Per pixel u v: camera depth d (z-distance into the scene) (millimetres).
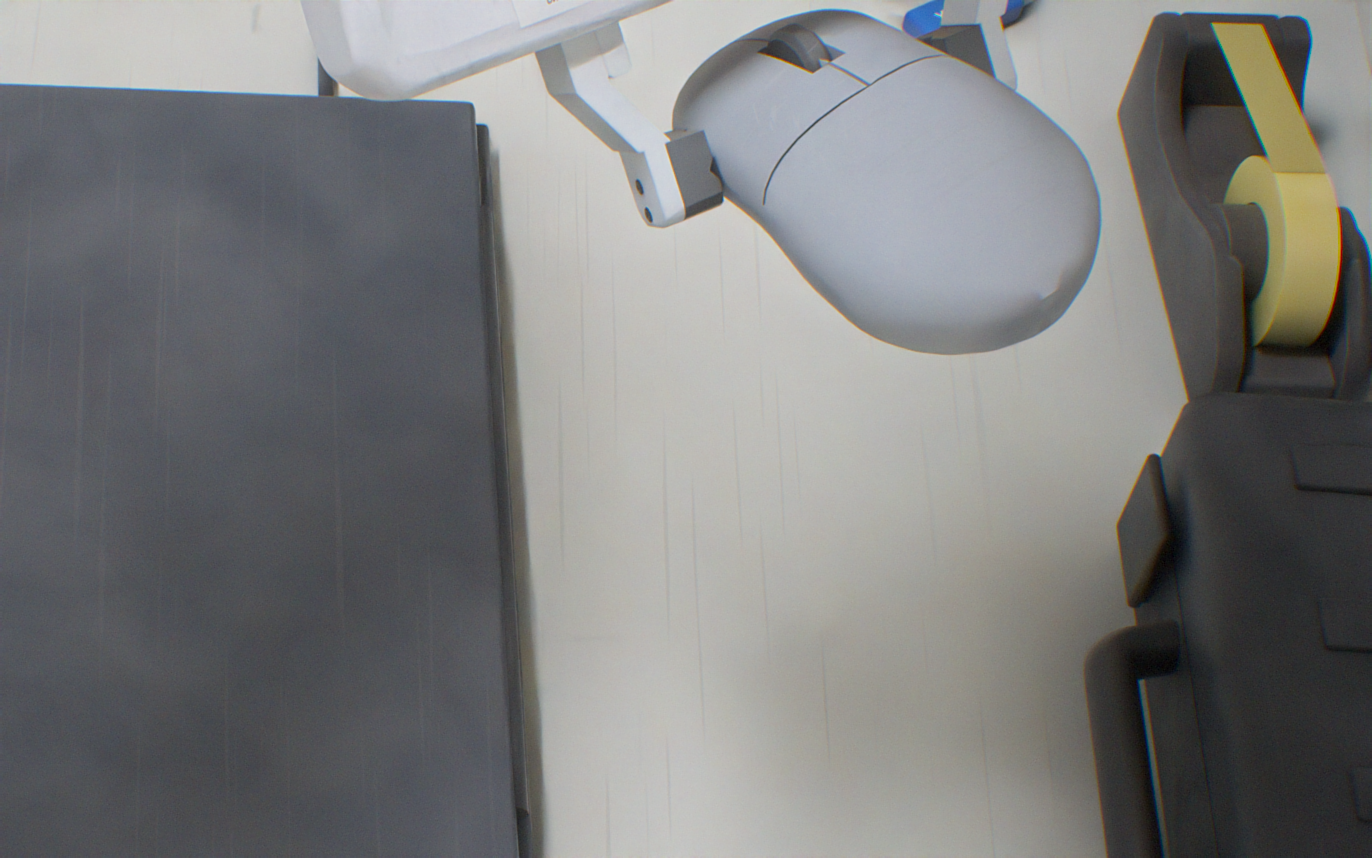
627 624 1000
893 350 1080
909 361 1078
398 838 915
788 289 1092
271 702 938
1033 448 1060
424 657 954
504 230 1096
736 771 970
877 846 959
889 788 972
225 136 1075
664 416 1052
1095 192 647
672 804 961
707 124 678
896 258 635
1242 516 942
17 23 1133
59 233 1041
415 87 643
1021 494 1047
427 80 643
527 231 1096
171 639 949
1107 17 1191
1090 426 1068
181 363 1013
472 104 1096
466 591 970
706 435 1049
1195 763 934
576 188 1111
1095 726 941
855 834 961
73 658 941
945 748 983
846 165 647
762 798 965
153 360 1013
